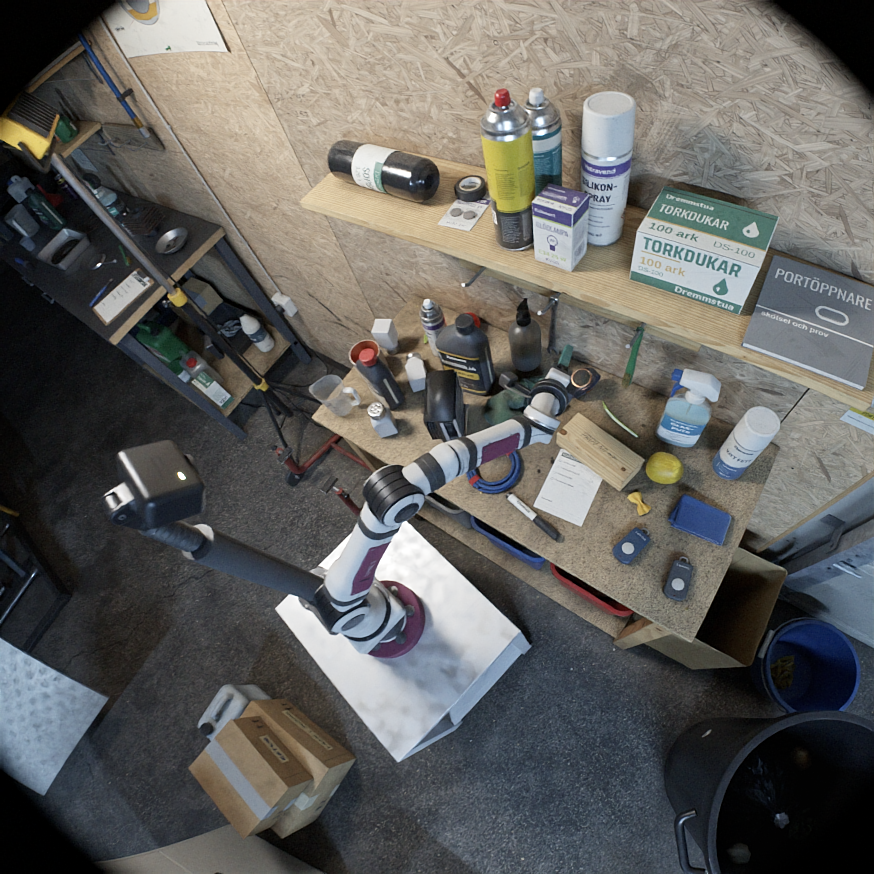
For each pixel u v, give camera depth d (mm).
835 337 537
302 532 2076
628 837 1367
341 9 685
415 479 652
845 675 1281
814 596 1424
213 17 832
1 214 2492
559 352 1166
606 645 1647
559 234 624
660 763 1447
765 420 784
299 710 1736
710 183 607
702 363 905
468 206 774
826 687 1345
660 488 966
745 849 1069
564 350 929
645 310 617
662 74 524
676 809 1240
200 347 2447
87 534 2306
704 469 964
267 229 1546
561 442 1026
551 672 1644
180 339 2345
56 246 1978
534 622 1730
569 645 1672
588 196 594
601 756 1494
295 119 989
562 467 1027
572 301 956
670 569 882
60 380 2906
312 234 1398
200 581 2065
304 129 1003
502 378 865
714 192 614
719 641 1443
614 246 677
